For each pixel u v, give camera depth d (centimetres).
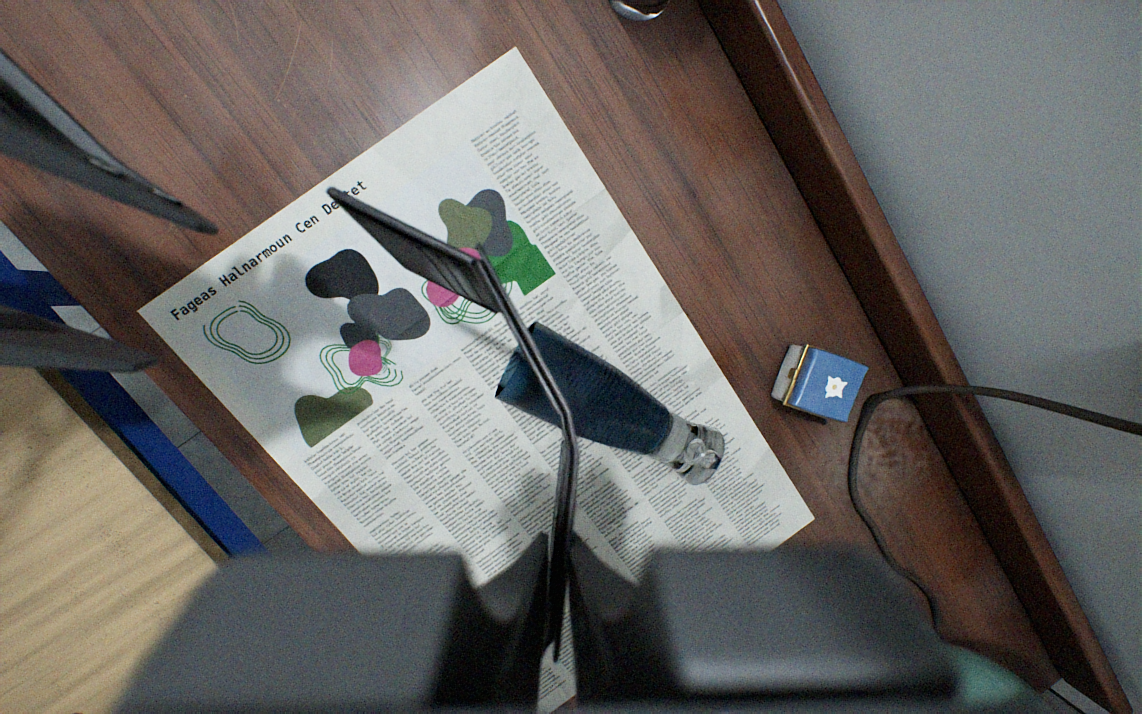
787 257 34.1
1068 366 26.9
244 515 109.7
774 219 33.5
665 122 31.5
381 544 33.3
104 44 26.7
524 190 30.9
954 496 39.3
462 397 32.4
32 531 32.2
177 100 27.6
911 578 39.3
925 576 40.2
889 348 35.6
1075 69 18.7
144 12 26.7
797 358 33.4
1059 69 19.2
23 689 33.7
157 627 34.3
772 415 35.9
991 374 32.2
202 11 27.0
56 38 26.3
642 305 33.1
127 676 34.6
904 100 25.6
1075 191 21.3
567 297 32.3
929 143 25.9
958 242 28.1
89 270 28.3
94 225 28.0
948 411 34.2
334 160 29.2
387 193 29.8
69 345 12.3
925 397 35.5
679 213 32.5
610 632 5.9
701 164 32.2
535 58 29.8
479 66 29.4
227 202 28.7
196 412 30.3
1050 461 32.5
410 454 32.5
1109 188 20.2
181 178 28.2
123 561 33.3
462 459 33.1
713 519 36.5
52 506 32.1
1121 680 41.0
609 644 6.0
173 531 33.4
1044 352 27.7
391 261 30.4
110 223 28.1
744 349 34.8
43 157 10.3
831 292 35.0
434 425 32.5
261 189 28.9
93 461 32.0
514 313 13.0
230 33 27.4
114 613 33.8
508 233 31.1
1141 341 22.8
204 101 27.7
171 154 27.9
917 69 24.0
